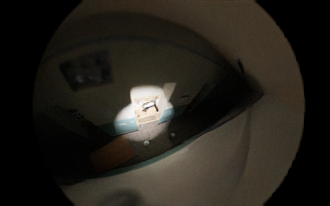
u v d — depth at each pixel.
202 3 0.066
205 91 2.573
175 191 0.204
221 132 0.819
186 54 0.812
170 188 0.241
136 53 0.567
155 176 0.470
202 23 0.218
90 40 0.218
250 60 0.244
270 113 0.194
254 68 0.286
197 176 0.265
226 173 0.155
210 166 0.294
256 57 0.154
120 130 1.786
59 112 0.426
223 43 0.355
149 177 0.476
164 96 1.788
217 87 2.373
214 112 4.034
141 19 0.307
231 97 4.231
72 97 0.424
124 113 1.274
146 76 0.869
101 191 0.187
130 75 0.744
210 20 0.151
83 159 1.001
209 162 0.343
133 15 0.250
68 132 0.639
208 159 0.390
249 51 0.169
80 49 0.214
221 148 0.419
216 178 0.175
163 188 0.257
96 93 0.644
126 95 0.958
